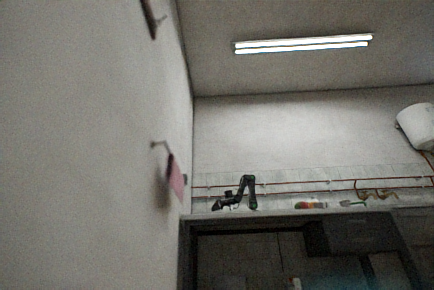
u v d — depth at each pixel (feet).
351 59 8.561
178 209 5.418
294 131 8.923
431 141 7.433
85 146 1.796
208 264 6.585
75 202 1.637
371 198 7.327
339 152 8.315
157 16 4.330
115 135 2.331
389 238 4.938
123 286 2.325
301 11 6.915
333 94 9.842
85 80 1.841
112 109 2.292
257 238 6.887
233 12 6.888
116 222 2.249
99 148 2.005
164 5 5.011
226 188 7.803
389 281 6.121
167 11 5.308
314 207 5.465
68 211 1.558
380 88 9.874
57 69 1.522
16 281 1.154
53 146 1.449
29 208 1.248
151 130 3.593
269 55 8.312
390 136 8.554
